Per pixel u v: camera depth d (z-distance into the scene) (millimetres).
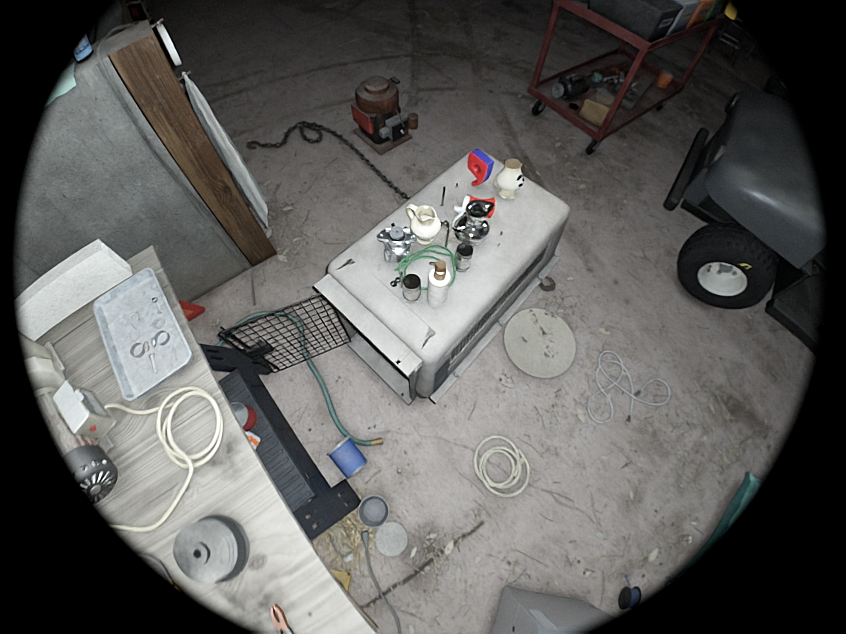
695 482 1298
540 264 1353
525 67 2755
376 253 1100
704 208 1710
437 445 1385
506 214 1190
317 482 1151
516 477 1320
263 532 598
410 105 2452
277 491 641
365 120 2079
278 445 1156
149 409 693
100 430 613
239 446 674
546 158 2219
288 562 574
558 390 1501
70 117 809
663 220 1996
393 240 1009
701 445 1375
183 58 2798
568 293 1740
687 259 1596
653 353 1589
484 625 1061
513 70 2724
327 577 565
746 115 1476
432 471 1336
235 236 1551
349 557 1140
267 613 523
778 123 1397
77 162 909
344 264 1078
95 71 779
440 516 1255
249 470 652
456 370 1242
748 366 1552
